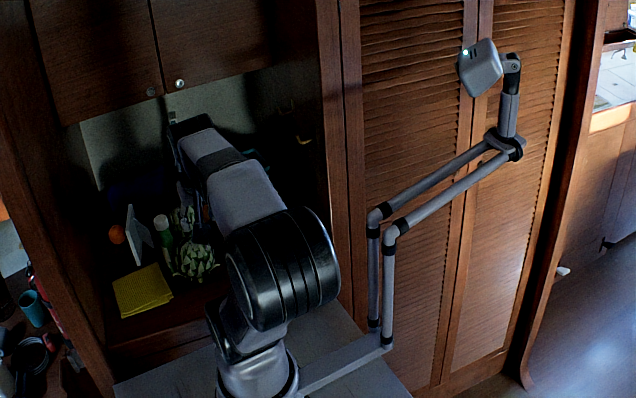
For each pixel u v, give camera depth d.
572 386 1.978
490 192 1.467
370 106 1.148
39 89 1.104
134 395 1.044
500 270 1.691
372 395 1.026
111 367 1.126
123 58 1.258
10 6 0.908
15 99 0.876
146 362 1.267
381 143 1.219
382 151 1.232
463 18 1.116
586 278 2.463
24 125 0.917
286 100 1.428
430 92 1.191
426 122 1.241
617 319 2.222
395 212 1.340
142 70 1.297
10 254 1.591
